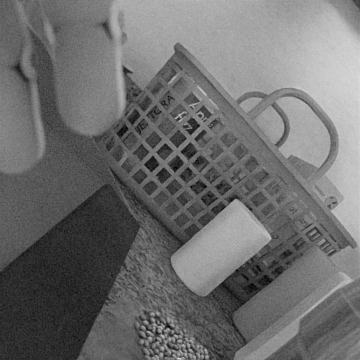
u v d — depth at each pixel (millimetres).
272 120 564
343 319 104
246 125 335
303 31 538
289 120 563
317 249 309
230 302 358
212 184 352
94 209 247
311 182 344
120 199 309
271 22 538
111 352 162
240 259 293
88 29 69
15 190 189
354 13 530
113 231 255
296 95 336
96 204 255
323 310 116
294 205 387
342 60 543
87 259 199
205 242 295
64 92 72
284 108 560
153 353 182
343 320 103
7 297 127
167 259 309
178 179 353
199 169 536
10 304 126
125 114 368
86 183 276
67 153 289
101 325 171
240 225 287
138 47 552
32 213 186
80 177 275
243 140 339
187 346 218
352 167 572
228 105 331
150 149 348
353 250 596
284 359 115
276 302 305
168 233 364
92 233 223
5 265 142
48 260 165
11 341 116
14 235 161
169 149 375
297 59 546
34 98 82
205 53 550
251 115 332
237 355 256
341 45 539
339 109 557
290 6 532
